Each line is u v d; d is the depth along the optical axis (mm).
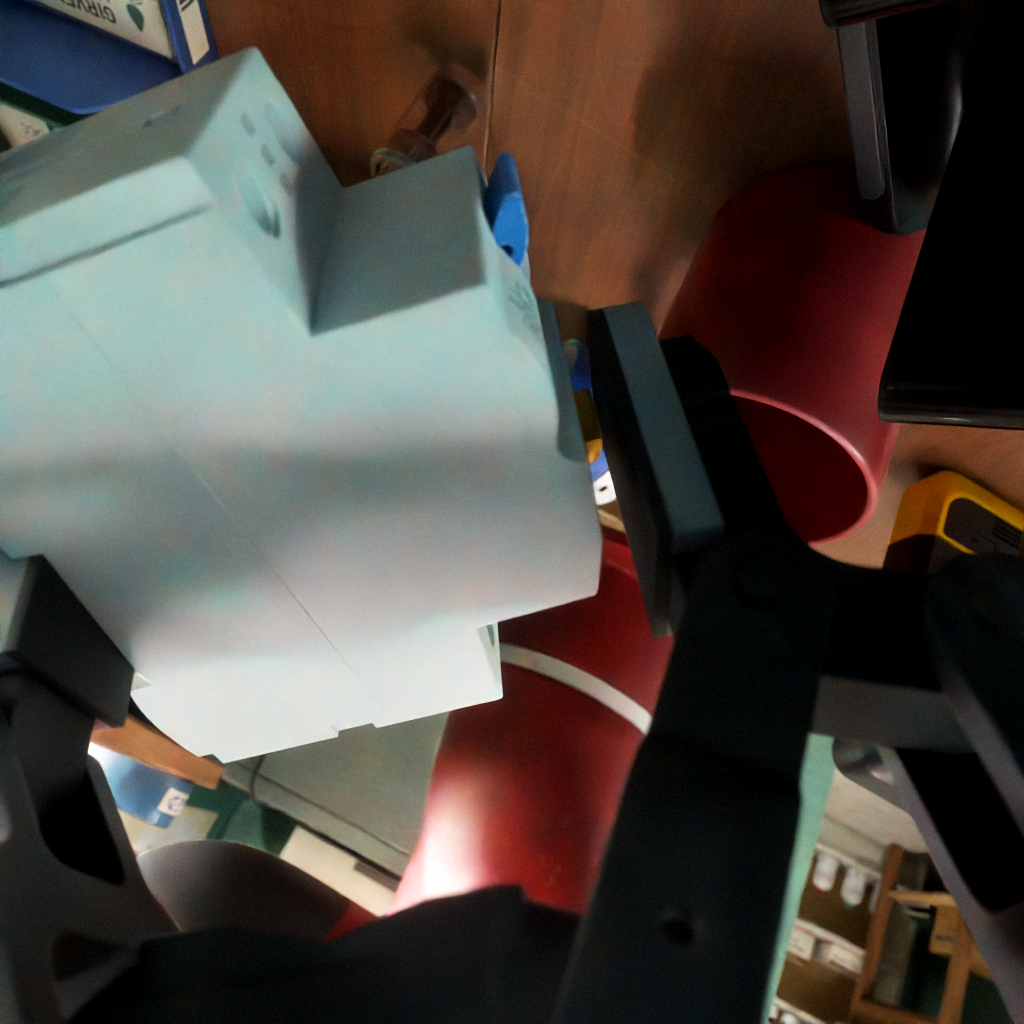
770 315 227
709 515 78
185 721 113
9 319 70
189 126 68
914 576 75
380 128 330
